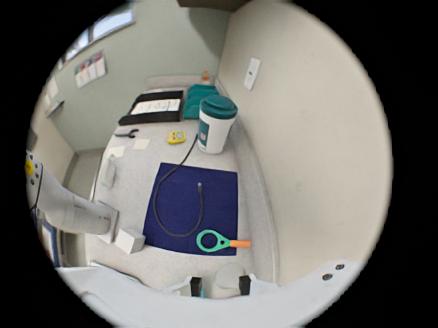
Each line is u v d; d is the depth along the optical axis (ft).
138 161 1.169
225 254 0.803
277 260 0.531
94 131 2.886
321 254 0.243
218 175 1.215
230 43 1.220
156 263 0.673
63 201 0.244
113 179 0.997
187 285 0.193
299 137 0.505
